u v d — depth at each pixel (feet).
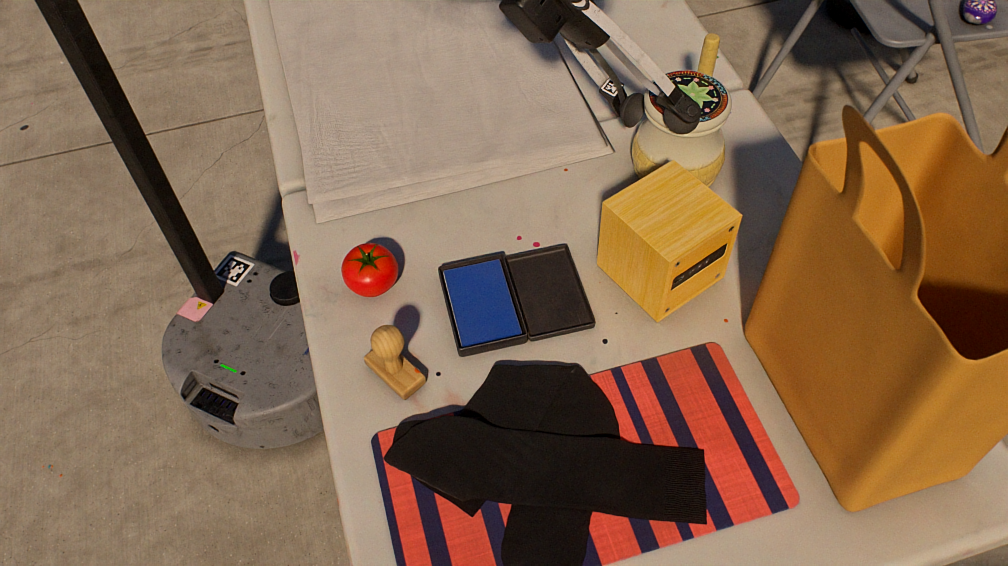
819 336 2.315
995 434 2.226
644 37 3.767
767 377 2.710
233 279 5.408
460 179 3.241
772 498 2.457
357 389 2.718
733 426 2.598
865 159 2.250
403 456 2.517
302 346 5.088
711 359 2.744
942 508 2.437
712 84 3.032
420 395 2.700
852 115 1.706
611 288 2.937
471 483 2.465
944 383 1.836
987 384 1.903
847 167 1.944
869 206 2.442
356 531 2.436
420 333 2.843
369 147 3.349
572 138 3.359
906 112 5.986
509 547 2.380
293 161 3.348
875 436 2.158
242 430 4.974
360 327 2.863
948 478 2.438
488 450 2.548
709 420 2.612
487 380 2.708
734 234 2.754
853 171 1.918
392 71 3.636
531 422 2.606
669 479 2.488
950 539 2.382
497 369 2.704
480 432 2.566
